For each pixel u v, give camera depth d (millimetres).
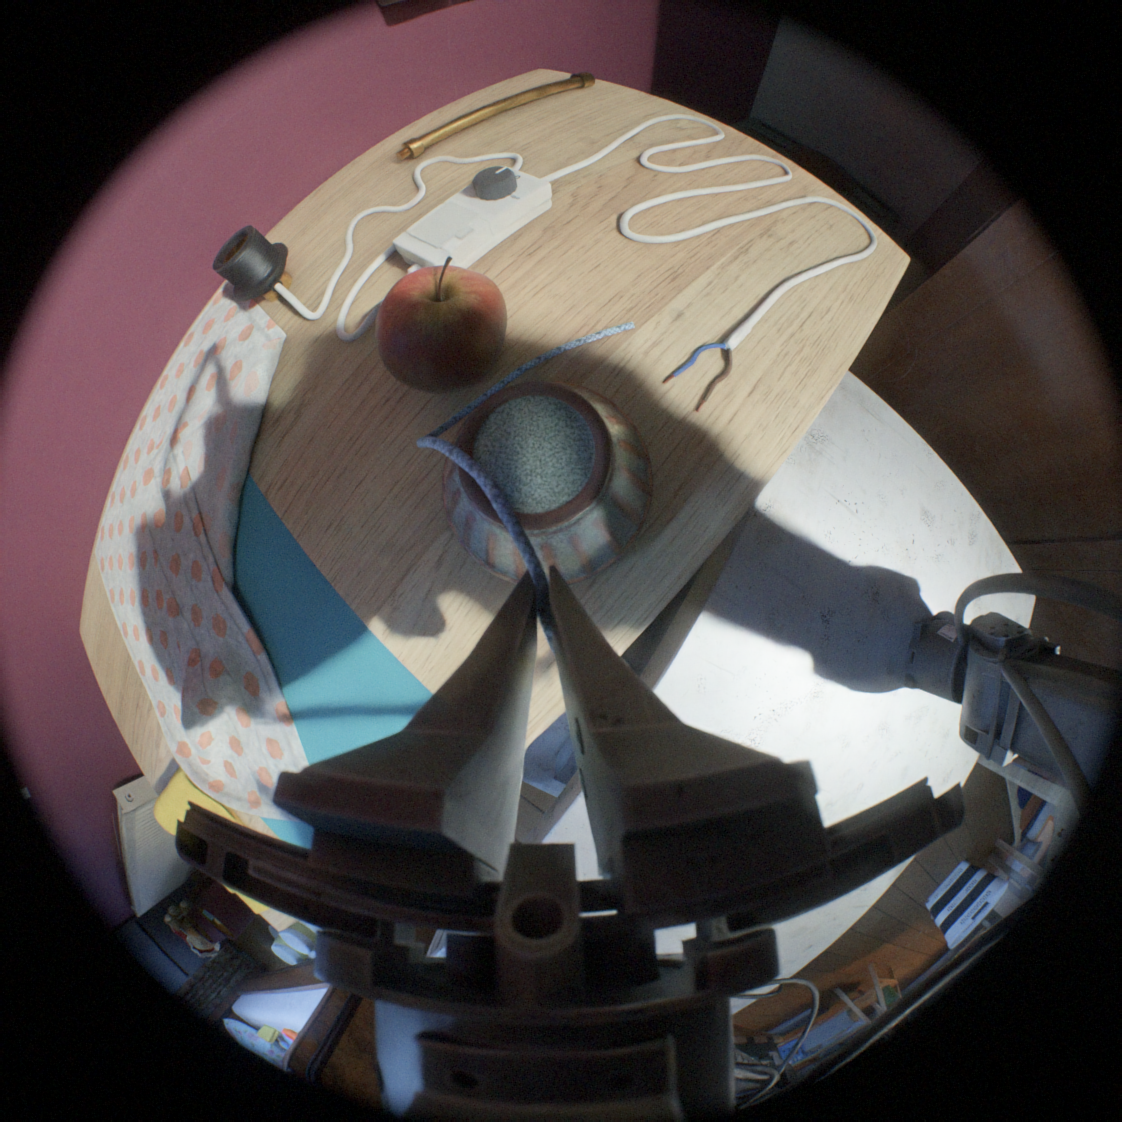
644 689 71
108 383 158
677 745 53
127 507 211
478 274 142
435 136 185
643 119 190
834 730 235
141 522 208
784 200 183
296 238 205
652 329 188
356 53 82
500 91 198
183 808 187
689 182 187
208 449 199
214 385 204
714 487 186
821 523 238
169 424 207
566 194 192
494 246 194
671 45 192
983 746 116
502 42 139
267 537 199
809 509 239
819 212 181
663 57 220
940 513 230
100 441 181
